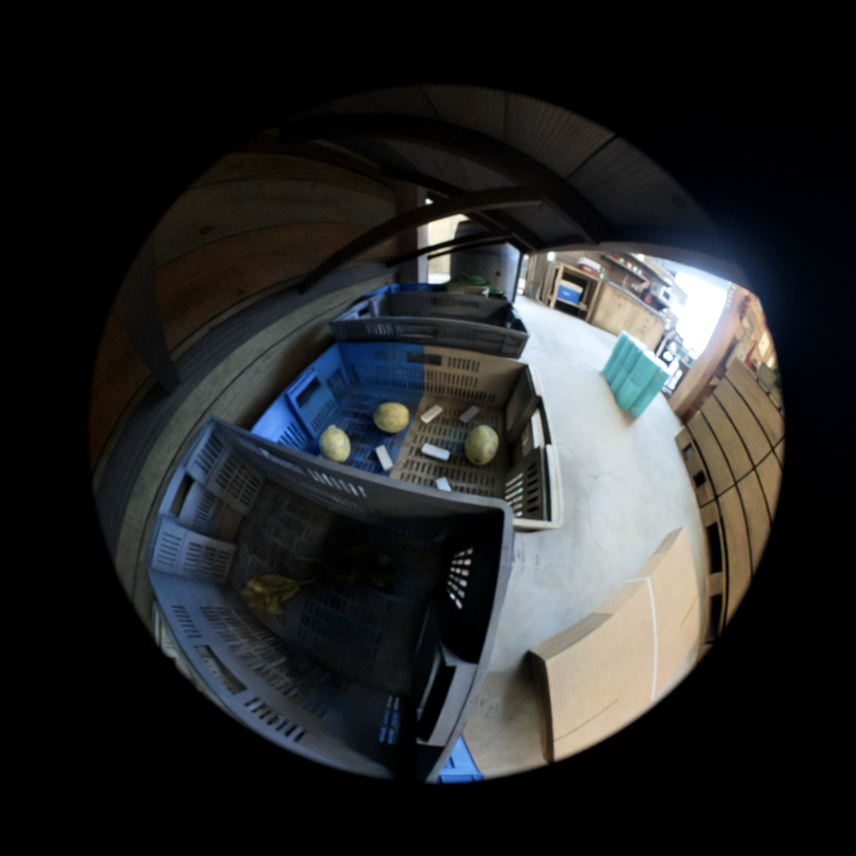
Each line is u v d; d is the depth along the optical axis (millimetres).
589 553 405
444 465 430
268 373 431
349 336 511
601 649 133
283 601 189
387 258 807
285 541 292
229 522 258
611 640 139
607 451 653
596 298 1912
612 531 433
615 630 156
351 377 597
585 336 1687
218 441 249
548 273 2238
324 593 240
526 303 2383
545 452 273
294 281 384
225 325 222
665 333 1405
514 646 261
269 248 229
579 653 152
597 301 1902
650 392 655
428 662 99
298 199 177
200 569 120
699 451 436
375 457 454
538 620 303
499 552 128
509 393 507
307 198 198
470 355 458
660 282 1028
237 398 339
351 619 215
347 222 421
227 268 151
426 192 563
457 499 154
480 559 163
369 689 108
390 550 321
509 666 218
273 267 283
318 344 614
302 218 248
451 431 496
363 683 120
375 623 223
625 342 785
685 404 759
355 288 689
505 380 482
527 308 2131
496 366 461
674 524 354
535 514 233
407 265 927
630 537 399
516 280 1064
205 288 125
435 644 110
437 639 112
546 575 389
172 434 145
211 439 219
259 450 217
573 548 427
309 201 214
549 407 818
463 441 472
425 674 86
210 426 214
